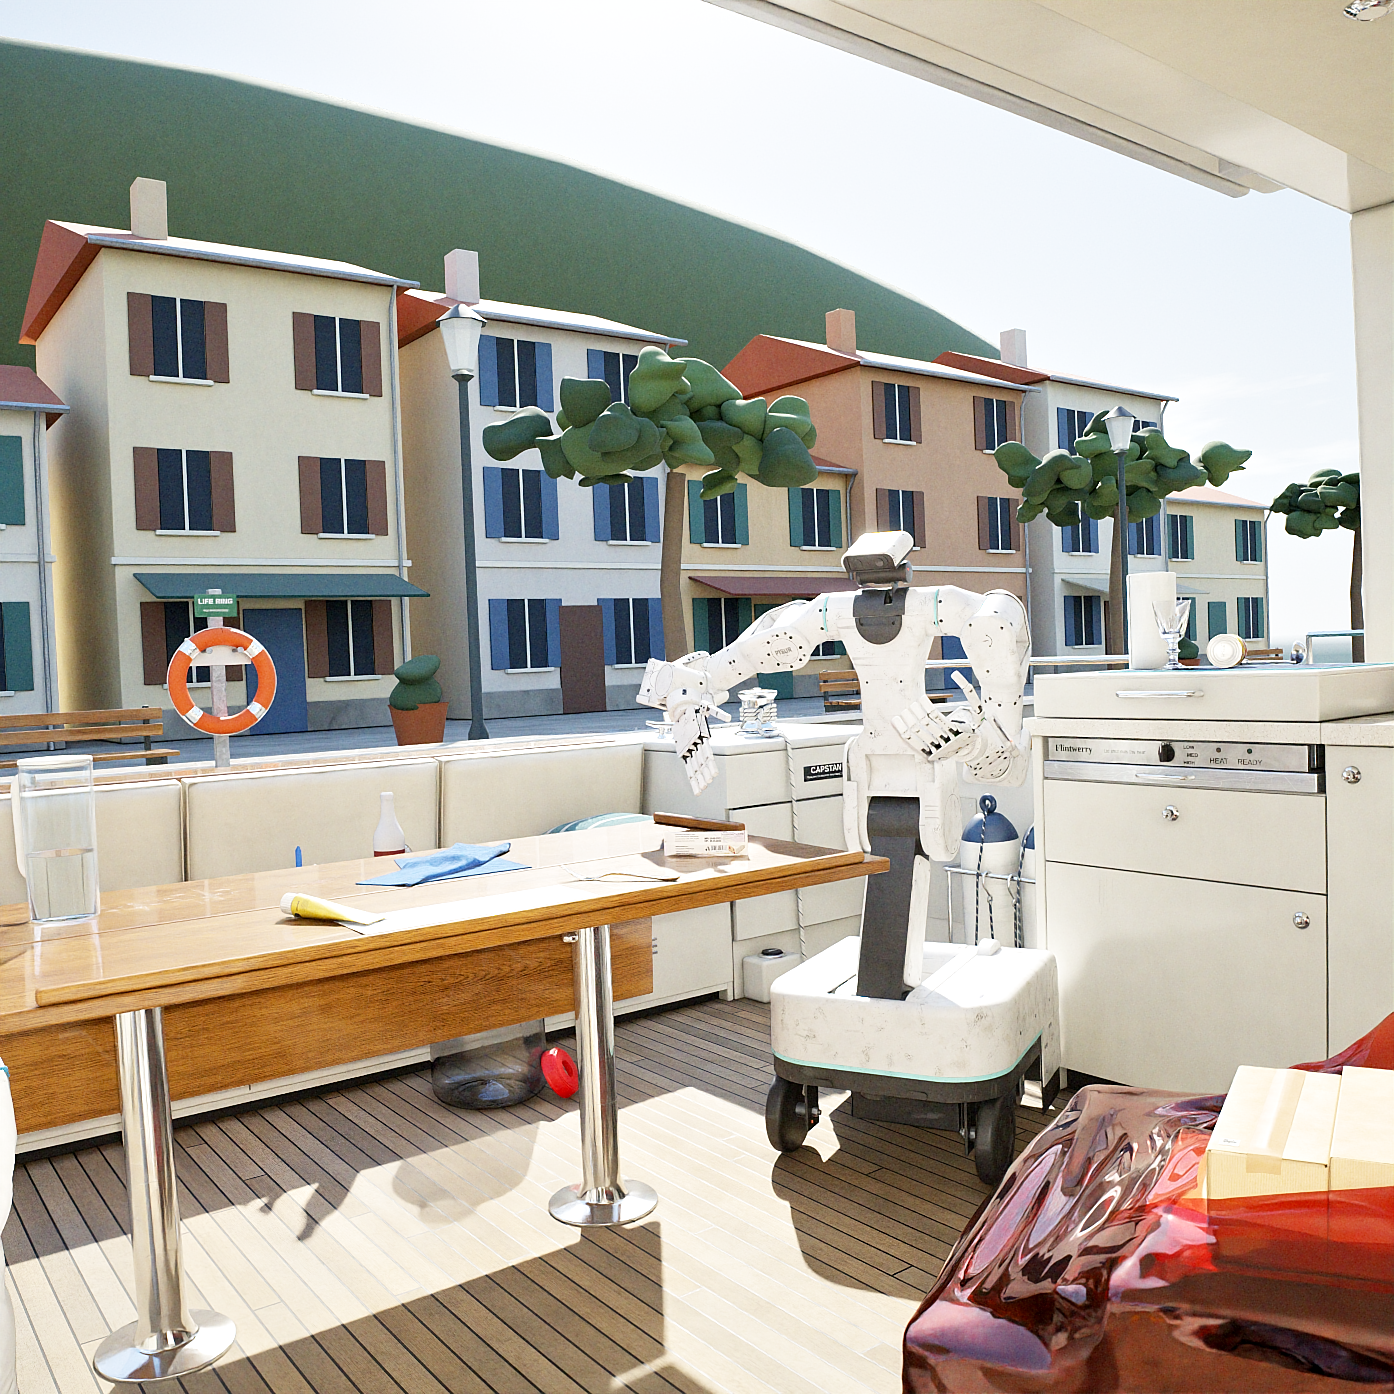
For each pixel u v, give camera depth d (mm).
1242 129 2452
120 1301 2090
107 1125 2784
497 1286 2121
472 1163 2666
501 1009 2530
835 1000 2501
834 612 2606
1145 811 2684
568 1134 2816
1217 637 2772
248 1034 2219
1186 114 2377
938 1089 2402
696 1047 3421
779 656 2689
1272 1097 1248
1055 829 2878
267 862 3435
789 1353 1877
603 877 2049
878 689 2587
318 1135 2855
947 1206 2363
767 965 3820
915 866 2577
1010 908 3573
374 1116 2970
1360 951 2320
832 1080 2507
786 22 2090
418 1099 3080
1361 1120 1157
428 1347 1929
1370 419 2952
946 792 2583
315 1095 3124
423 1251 2260
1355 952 2328
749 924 3891
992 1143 2376
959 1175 2503
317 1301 2083
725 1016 3708
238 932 1709
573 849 2350
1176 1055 2650
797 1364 1846
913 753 2576
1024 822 3718
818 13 2053
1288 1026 2442
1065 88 2254
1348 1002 2342
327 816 3526
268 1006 2240
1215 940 2564
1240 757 2499
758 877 1975
